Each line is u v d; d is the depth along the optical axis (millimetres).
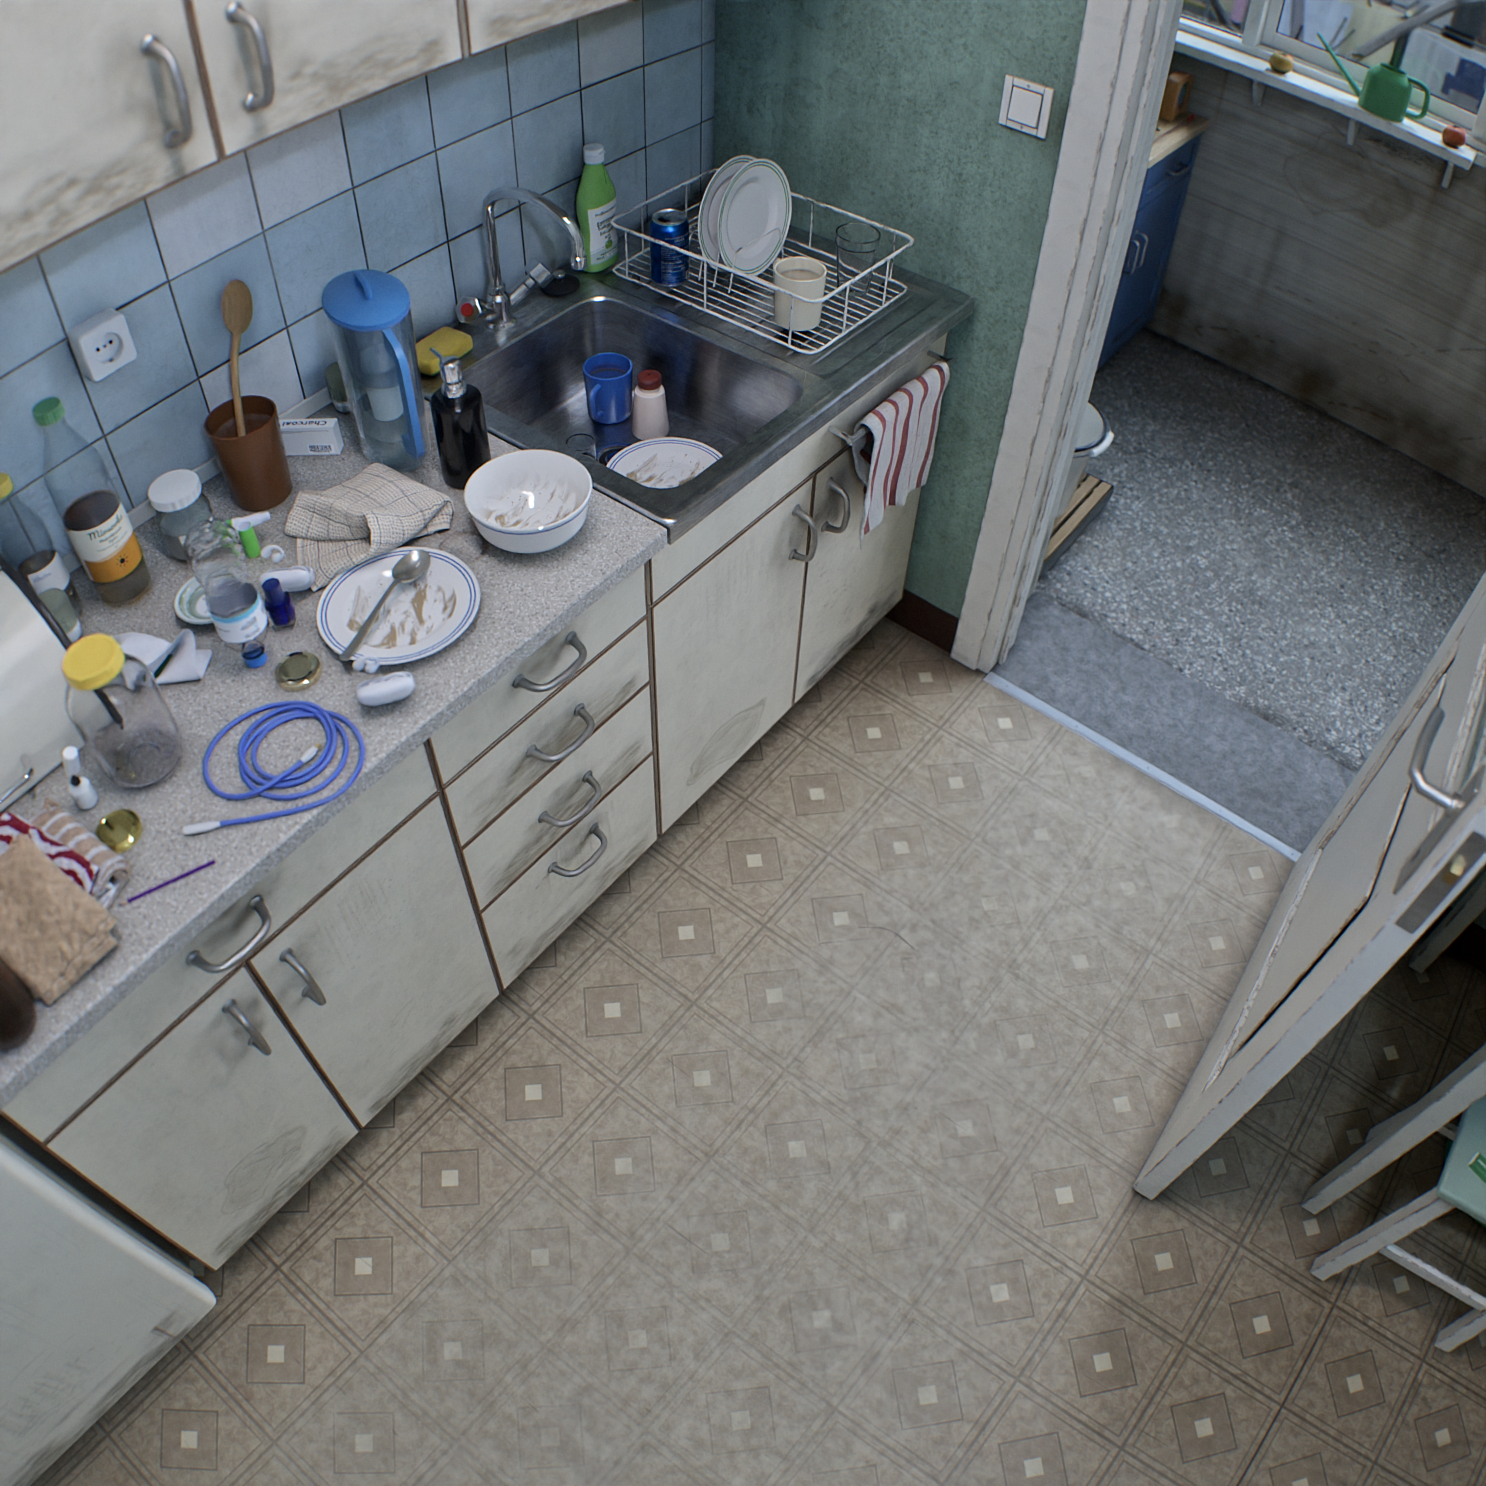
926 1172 1822
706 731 2018
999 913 2127
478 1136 1846
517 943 1850
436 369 1694
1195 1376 1600
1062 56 1514
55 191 881
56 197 885
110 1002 1076
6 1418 1228
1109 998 2019
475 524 1424
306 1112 1576
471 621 1382
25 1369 1221
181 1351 1592
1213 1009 2003
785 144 1937
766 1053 1951
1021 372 1933
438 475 1553
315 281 1519
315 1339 1624
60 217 899
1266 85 2670
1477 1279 1661
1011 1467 1526
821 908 2129
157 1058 1242
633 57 1747
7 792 1146
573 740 1661
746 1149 1845
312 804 1205
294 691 1308
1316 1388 1572
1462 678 1348
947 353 2022
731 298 1864
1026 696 2453
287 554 1454
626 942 2079
